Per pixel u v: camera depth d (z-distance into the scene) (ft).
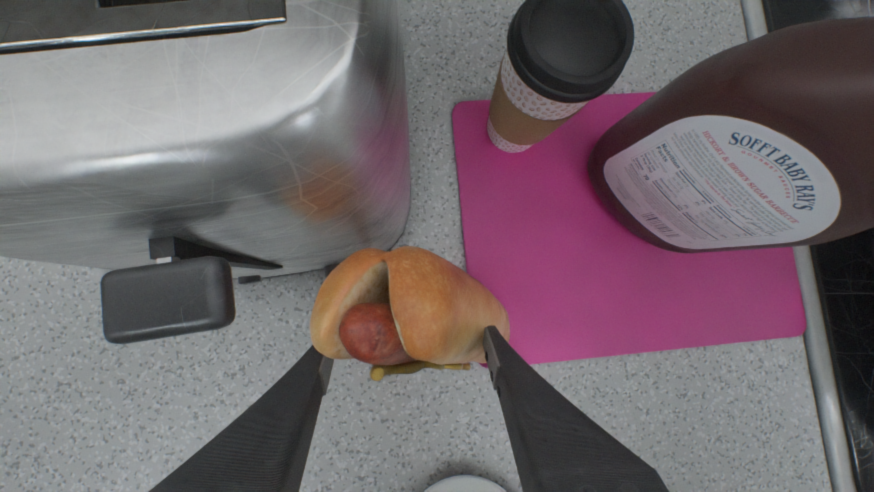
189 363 0.807
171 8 0.246
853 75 0.389
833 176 0.448
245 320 0.825
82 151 0.235
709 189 0.592
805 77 0.419
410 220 0.876
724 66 0.504
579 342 0.860
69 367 0.790
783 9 0.993
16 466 0.762
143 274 0.314
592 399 0.859
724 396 0.881
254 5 0.250
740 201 0.566
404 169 0.502
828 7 1.003
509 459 0.831
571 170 0.906
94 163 0.238
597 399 0.859
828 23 0.436
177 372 0.803
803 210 0.507
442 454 0.822
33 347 0.789
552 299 0.867
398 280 0.367
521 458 0.339
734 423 0.875
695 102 0.533
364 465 0.809
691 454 0.860
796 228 0.540
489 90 0.926
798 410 0.890
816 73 0.412
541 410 0.359
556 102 0.591
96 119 0.238
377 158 0.343
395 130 0.365
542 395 0.377
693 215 0.665
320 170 0.290
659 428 0.862
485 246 0.870
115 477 0.773
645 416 0.863
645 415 0.863
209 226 0.323
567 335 0.860
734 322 0.891
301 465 0.339
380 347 0.360
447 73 0.924
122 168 0.242
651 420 0.863
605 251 0.889
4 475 0.759
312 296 0.841
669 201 0.685
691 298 0.891
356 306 0.382
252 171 0.264
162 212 0.284
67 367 0.790
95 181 0.245
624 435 0.854
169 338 0.810
